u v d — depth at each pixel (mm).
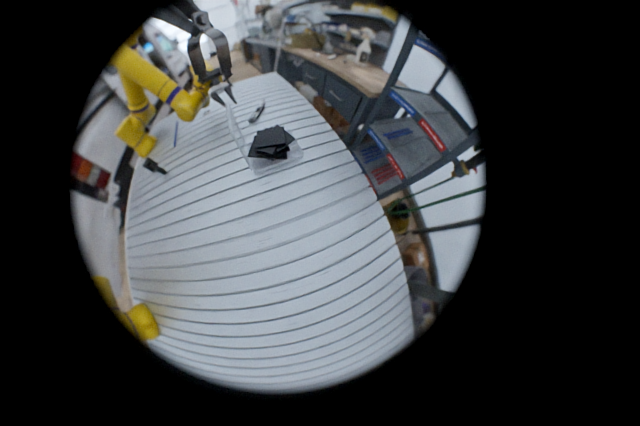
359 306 220
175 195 427
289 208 368
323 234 328
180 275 298
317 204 365
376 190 566
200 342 182
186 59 2362
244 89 716
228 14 3305
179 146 549
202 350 163
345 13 353
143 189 469
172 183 454
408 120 488
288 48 745
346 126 1168
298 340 195
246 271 304
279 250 323
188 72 2561
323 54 607
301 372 124
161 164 518
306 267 296
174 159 514
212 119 599
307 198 375
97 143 393
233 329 220
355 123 542
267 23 1160
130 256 317
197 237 353
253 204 384
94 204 358
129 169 812
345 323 202
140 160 584
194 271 305
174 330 190
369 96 367
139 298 229
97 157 407
